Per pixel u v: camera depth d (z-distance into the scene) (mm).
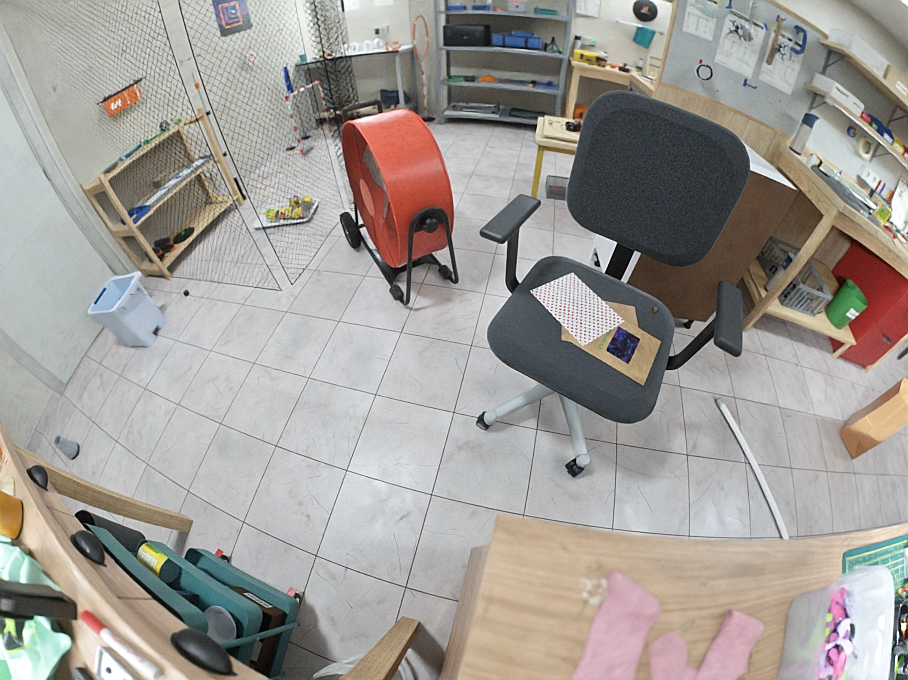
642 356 741
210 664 212
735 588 235
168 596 375
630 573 266
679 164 585
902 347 1249
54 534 202
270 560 872
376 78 2894
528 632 243
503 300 1472
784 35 533
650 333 783
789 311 1176
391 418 1162
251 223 1977
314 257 1699
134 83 1069
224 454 1074
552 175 2003
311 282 1583
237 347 1362
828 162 861
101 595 181
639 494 971
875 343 978
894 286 742
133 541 770
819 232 801
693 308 1211
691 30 763
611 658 217
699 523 888
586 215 817
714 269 1022
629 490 982
